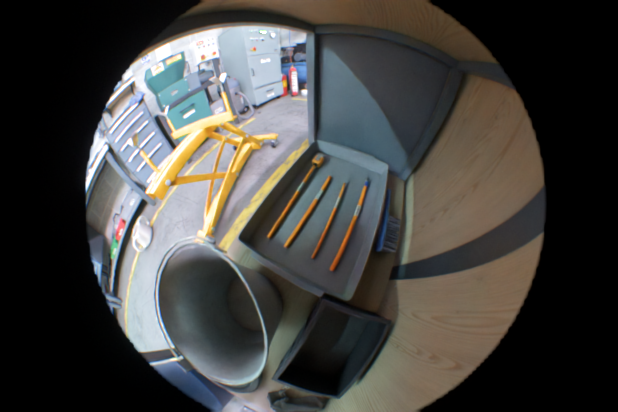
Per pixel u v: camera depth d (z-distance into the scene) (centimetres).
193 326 13.7
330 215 50.1
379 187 57.3
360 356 18.9
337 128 62.6
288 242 43.0
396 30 11.4
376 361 16.8
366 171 62.9
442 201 29.1
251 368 9.0
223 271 30.1
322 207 51.9
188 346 7.6
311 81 42.9
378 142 57.9
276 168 91.6
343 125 59.7
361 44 24.0
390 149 57.3
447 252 20.3
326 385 13.3
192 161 104.0
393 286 36.9
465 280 11.5
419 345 11.2
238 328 25.0
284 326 29.7
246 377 6.4
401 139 50.0
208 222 59.4
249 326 27.6
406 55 20.0
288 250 43.0
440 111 27.5
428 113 33.5
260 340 21.0
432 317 14.0
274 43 100.0
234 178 80.6
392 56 23.2
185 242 59.6
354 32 19.0
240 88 136.5
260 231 46.3
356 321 29.7
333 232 46.6
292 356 17.3
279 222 47.1
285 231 46.6
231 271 32.4
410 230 44.1
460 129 21.7
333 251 43.0
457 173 23.7
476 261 10.7
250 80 121.6
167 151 72.1
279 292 35.8
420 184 47.6
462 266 13.9
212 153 107.6
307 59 34.2
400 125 45.2
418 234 37.2
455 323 7.7
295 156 98.4
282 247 43.5
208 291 25.7
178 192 81.6
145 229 49.3
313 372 19.1
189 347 7.5
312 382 14.1
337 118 57.8
